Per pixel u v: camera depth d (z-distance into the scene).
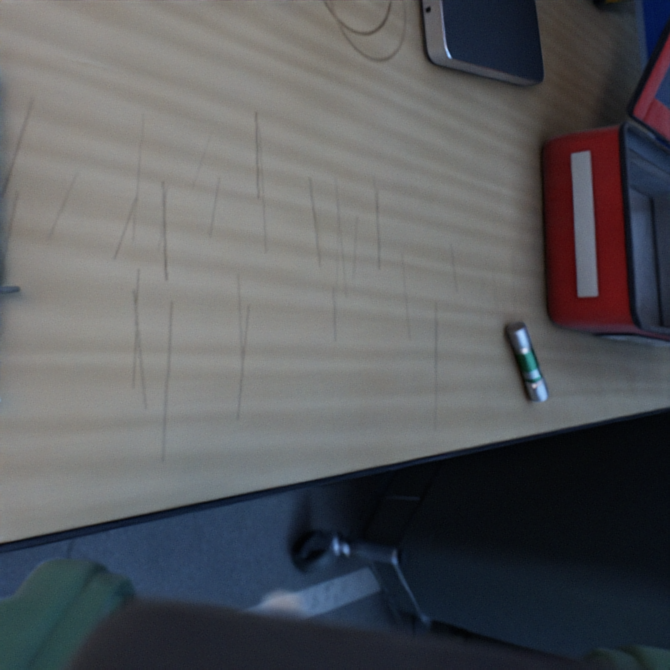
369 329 0.429
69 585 0.090
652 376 0.725
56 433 0.285
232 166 0.372
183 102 0.355
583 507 1.320
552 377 0.578
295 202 0.400
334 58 0.444
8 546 0.267
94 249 0.309
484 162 0.553
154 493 0.312
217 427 0.341
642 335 0.600
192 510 0.325
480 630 1.413
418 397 0.452
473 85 0.559
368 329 0.428
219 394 0.344
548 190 0.605
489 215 0.547
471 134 0.546
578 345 0.619
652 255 0.759
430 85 0.516
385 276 0.447
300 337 0.388
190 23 0.366
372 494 1.709
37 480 0.277
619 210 0.566
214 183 0.362
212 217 0.357
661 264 0.758
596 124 0.721
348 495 1.652
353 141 0.445
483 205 0.543
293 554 1.491
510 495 1.415
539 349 0.570
